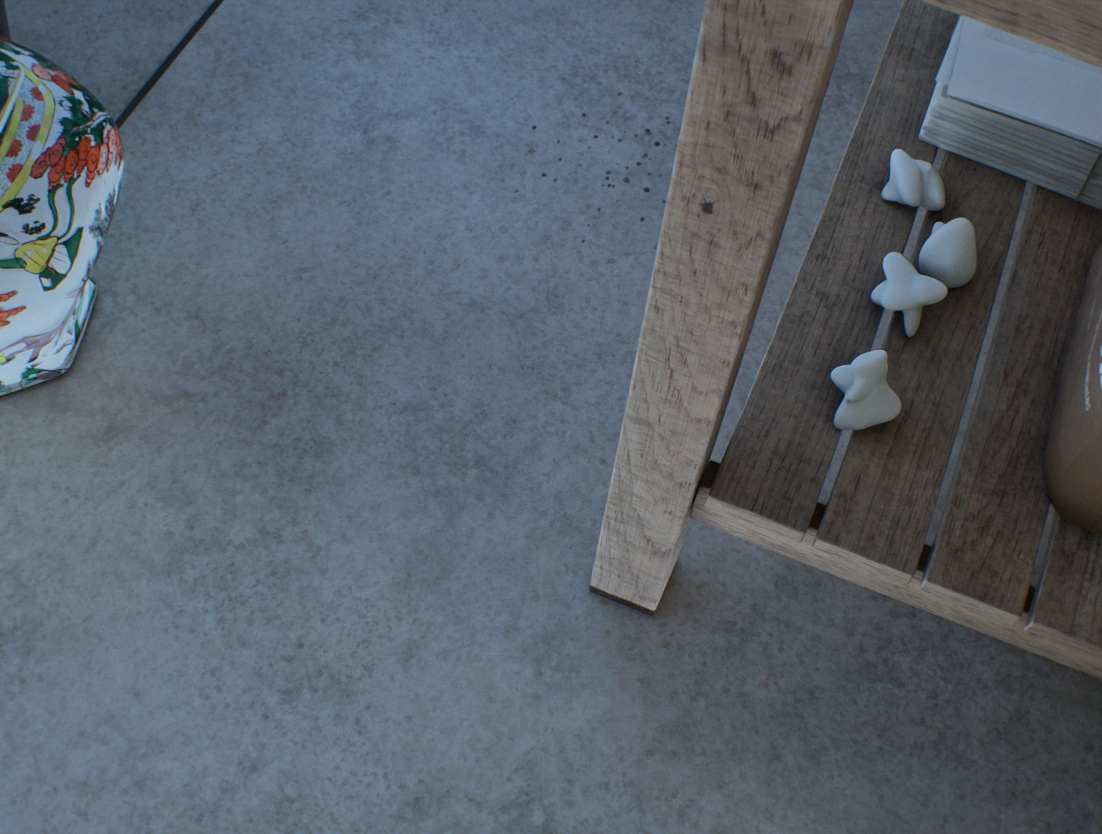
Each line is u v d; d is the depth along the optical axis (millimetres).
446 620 1144
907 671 1145
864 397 970
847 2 585
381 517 1189
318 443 1222
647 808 1072
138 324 1275
